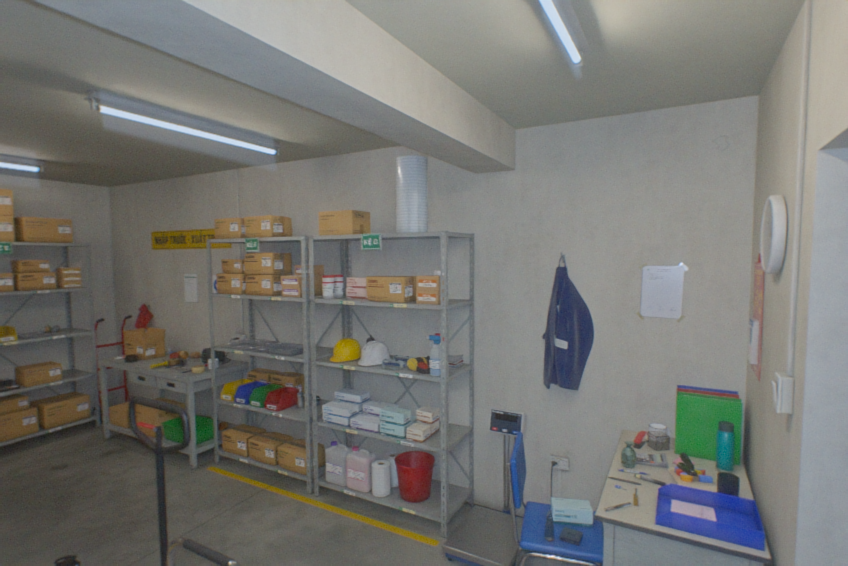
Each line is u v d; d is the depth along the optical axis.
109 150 3.569
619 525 1.834
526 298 3.084
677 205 2.624
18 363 4.740
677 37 1.765
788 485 1.522
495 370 3.225
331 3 1.441
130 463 4.062
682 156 2.597
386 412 3.157
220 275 3.893
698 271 2.596
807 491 1.381
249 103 2.495
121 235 5.368
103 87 2.247
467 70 2.068
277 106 2.548
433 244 3.397
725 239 2.524
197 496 3.495
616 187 2.773
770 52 1.902
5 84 2.201
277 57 1.313
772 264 1.708
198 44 1.230
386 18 1.611
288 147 3.507
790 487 1.495
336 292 3.440
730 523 1.802
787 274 1.637
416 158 3.002
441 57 1.931
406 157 3.004
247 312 4.414
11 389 4.301
